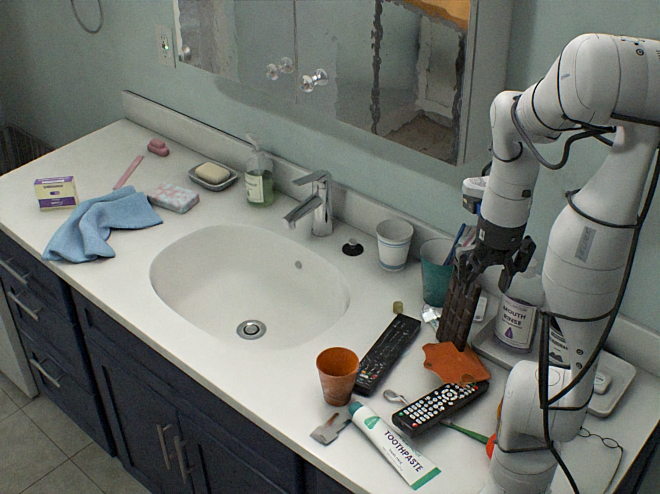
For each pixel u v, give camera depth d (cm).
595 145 126.4
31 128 281.0
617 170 76.0
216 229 178.6
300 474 137.3
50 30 236.6
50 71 249.2
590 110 70.4
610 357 138.6
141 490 218.7
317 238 173.6
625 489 124.0
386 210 166.8
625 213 75.8
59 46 237.1
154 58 203.3
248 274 182.5
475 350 141.9
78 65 233.9
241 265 182.6
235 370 140.3
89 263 166.8
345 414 131.5
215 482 166.9
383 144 160.9
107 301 156.2
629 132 75.1
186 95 201.0
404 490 118.2
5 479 219.8
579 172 131.2
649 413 129.3
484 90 127.6
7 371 250.1
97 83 230.6
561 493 116.5
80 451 230.0
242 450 146.7
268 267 180.3
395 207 167.4
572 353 86.2
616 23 113.1
